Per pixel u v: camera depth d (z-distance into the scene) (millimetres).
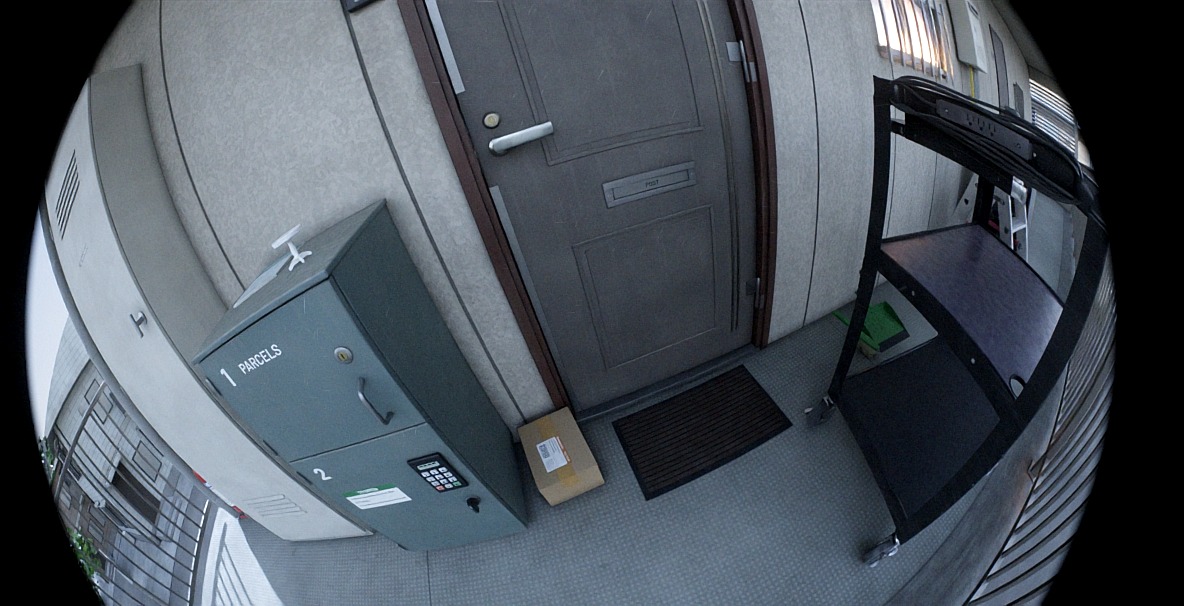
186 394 536
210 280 652
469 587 879
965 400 600
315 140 590
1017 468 384
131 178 279
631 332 1151
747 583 703
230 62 365
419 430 618
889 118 387
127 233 298
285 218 662
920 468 563
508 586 868
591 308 1062
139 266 354
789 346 1291
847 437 911
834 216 1049
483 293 930
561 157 798
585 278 1002
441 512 802
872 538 627
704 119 802
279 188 616
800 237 1067
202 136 436
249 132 504
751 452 1015
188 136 409
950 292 416
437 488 717
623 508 1003
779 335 1328
